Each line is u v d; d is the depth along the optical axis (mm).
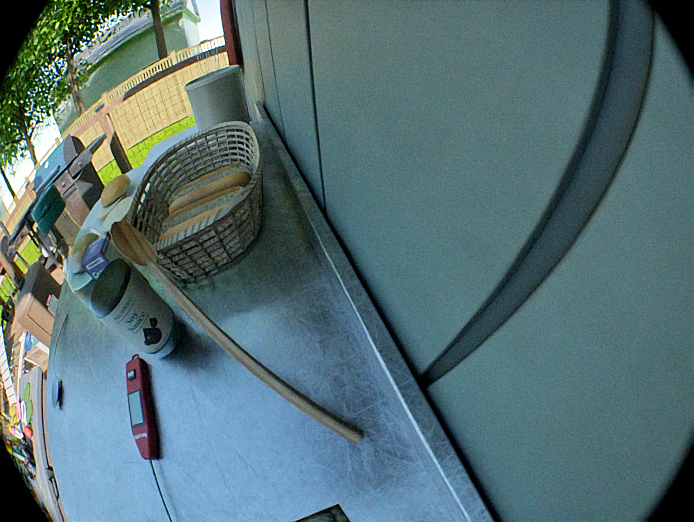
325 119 172
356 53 96
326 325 239
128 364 184
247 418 182
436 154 80
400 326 173
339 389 201
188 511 113
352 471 156
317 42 129
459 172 73
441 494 128
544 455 56
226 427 174
